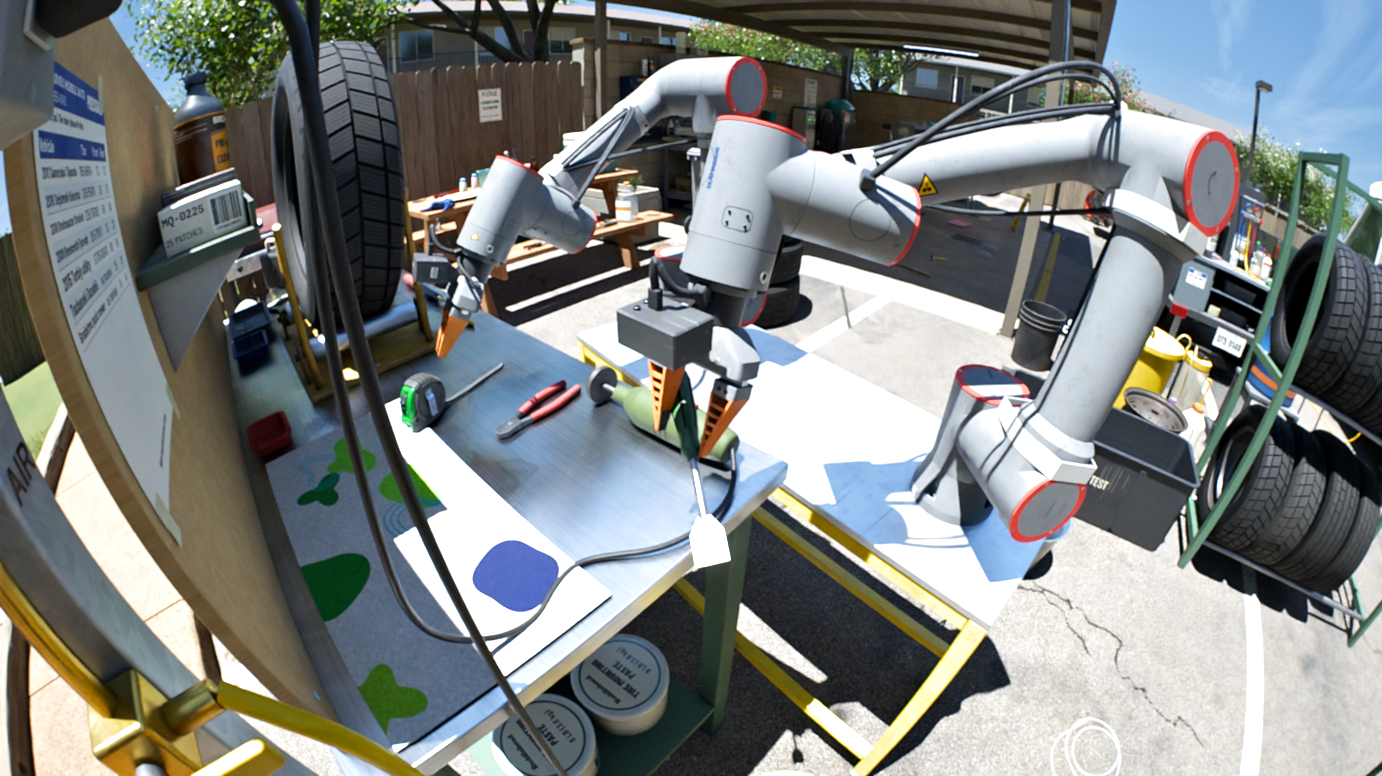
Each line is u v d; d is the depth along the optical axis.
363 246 0.716
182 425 0.302
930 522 0.719
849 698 1.172
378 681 0.363
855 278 4.038
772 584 1.523
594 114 4.860
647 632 1.366
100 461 0.130
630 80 4.816
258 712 0.125
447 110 3.665
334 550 0.489
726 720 1.132
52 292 0.095
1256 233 2.325
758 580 1.538
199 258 0.297
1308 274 0.961
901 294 3.770
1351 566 0.678
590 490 0.618
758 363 0.450
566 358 0.909
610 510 0.590
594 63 4.579
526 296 3.567
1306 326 0.813
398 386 0.815
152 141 0.368
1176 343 2.089
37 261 0.081
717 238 0.403
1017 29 4.248
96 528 1.144
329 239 0.151
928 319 3.366
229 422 0.594
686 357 0.395
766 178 0.385
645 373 1.091
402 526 0.536
